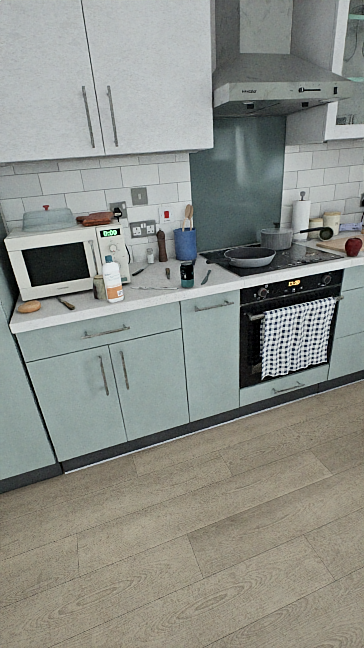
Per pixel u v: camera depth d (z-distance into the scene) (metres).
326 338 1.754
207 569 1.248
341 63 1.509
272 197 2.012
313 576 1.201
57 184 1.607
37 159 1.274
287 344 1.661
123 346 1.443
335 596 1.142
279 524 1.381
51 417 1.467
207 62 1.332
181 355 1.564
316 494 1.491
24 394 1.380
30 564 1.314
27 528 1.451
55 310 1.302
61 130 1.262
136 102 1.306
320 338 1.722
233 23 1.427
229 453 1.740
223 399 1.770
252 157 1.873
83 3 1.138
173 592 1.189
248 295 1.557
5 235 1.582
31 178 1.562
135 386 1.549
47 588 1.232
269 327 1.592
